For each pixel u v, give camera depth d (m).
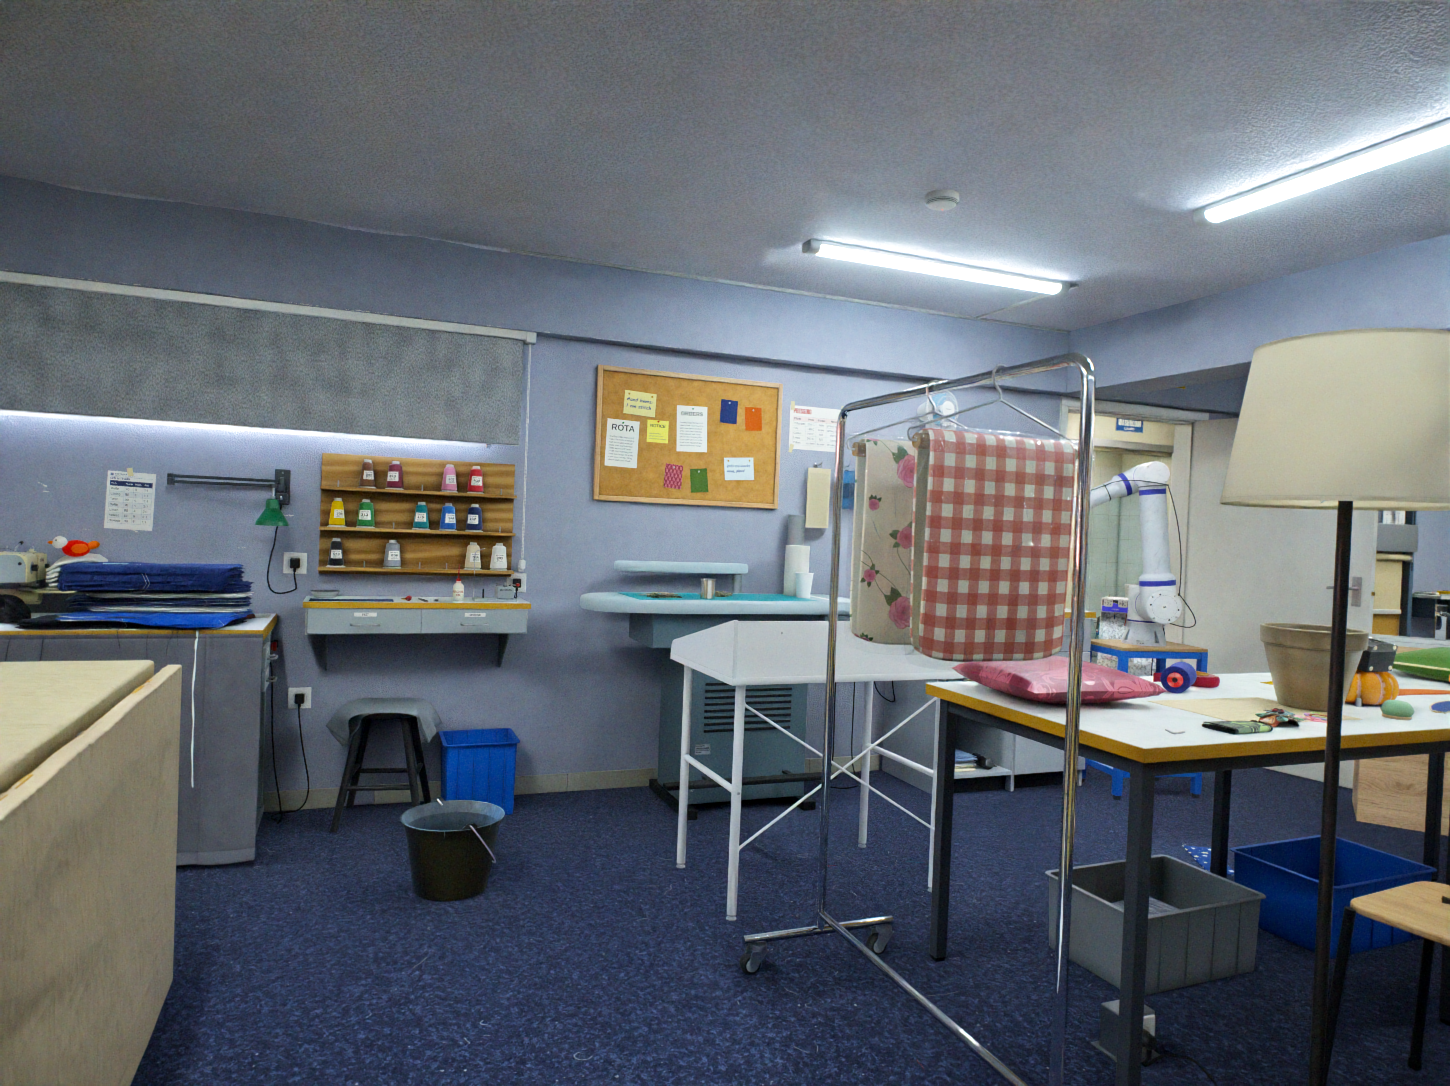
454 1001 2.306
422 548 3.883
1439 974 2.674
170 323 3.482
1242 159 2.715
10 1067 1.167
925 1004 2.091
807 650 2.880
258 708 3.146
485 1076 2.001
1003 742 4.495
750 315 4.328
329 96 2.543
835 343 4.497
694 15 2.068
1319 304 3.705
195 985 2.334
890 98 2.424
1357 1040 2.293
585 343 4.125
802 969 2.549
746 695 3.961
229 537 3.628
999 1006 2.390
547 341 4.062
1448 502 1.404
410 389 3.805
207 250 3.501
